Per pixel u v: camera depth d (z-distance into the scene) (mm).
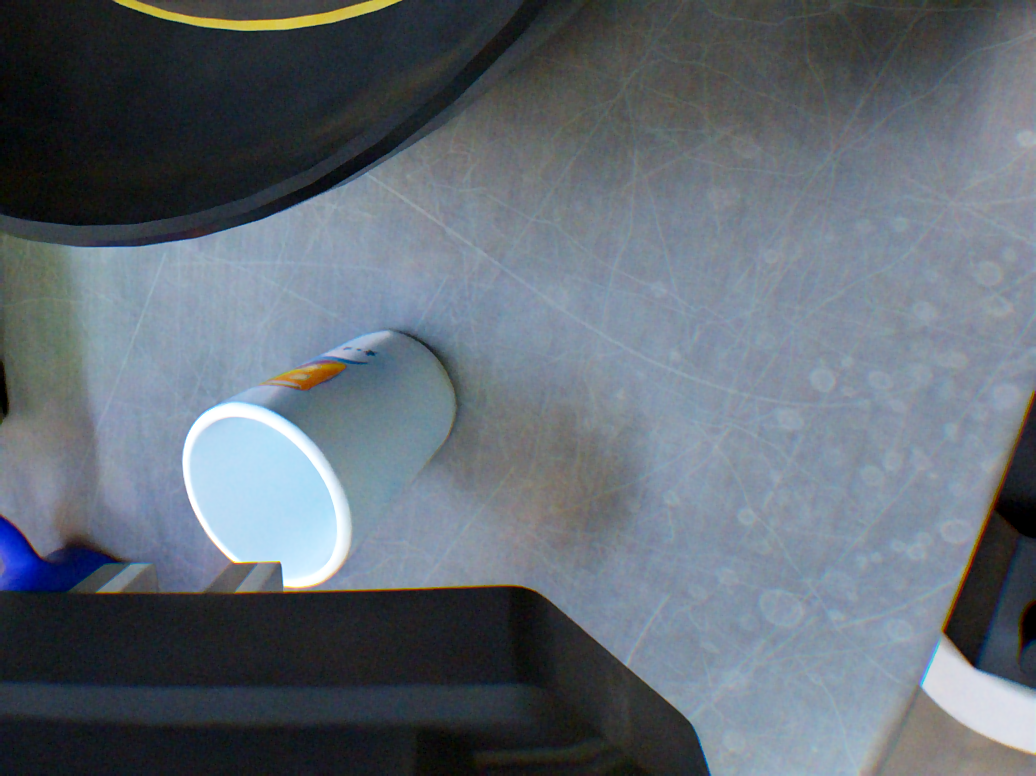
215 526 309
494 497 326
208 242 368
